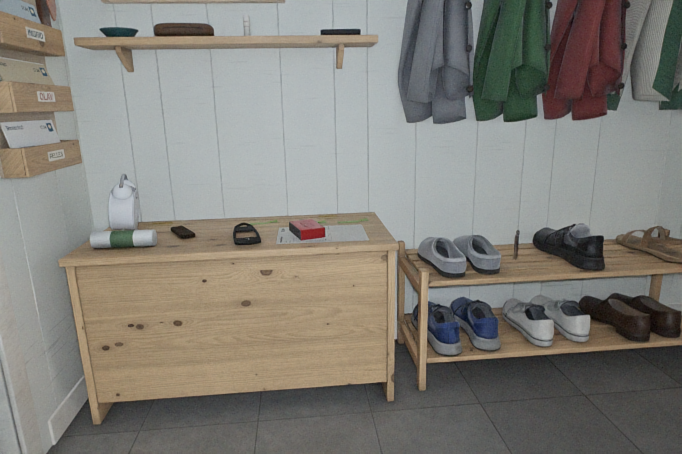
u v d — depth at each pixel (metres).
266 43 1.288
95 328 1.189
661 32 1.354
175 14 1.351
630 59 1.400
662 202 1.647
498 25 1.315
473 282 1.301
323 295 1.227
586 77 1.439
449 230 1.595
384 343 1.279
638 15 1.357
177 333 1.214
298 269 1.202
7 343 1.000
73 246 1.336
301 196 1.517
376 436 1.185
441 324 1.353
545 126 1.538
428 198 1.560
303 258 1.196
